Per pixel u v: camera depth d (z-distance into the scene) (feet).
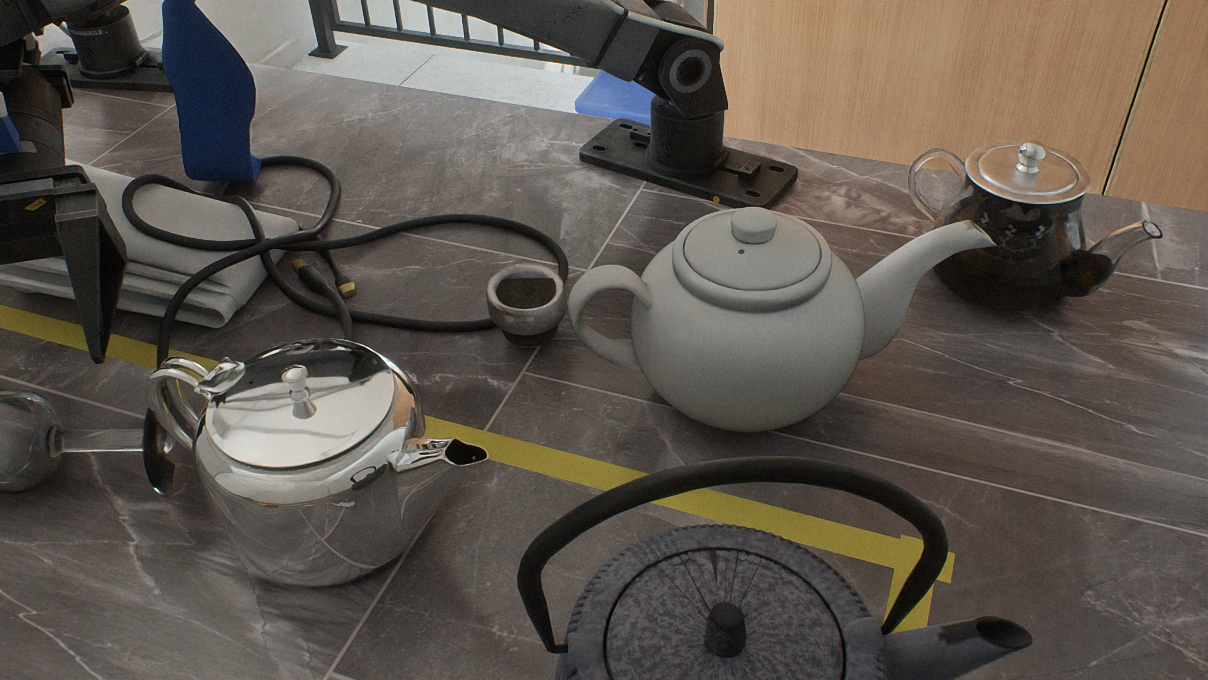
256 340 2.552
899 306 2.199
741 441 2.237
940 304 2.572
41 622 1.940
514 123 3.350
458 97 3.501
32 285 2.567
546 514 2.100
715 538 1.686
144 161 3.241
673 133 2.922
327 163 3.195
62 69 2.370
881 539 2.023
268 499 1.763
